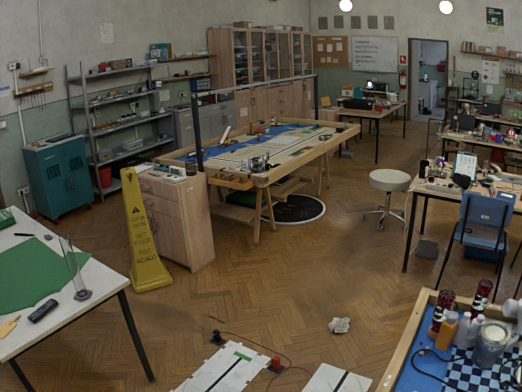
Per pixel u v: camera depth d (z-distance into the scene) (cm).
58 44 369.4
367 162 529.3
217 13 594.6
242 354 200.2
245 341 211.2
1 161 339.0
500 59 645.7
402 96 815.5
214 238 336.2
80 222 376.8
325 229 342.8
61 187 363.7
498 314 117.4
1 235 193.7
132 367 188.2
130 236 251.5
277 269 284.7
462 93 728.1
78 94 413.1
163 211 272.1
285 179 402.0
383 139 657.6
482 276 248.9
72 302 136.0
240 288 263.2
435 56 994.5
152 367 189.4
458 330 108.0
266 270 284.1
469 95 719.9
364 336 208.0
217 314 236.1
